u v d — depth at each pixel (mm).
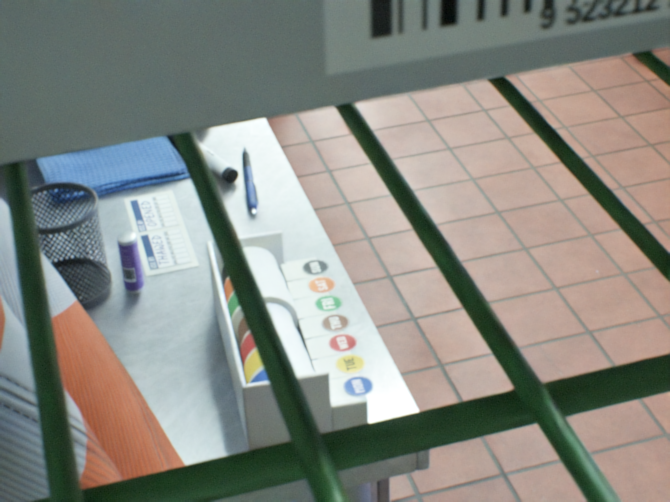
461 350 2503
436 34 184
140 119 178
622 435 2281
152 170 1366
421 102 3388
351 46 181
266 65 179
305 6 175
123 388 510
